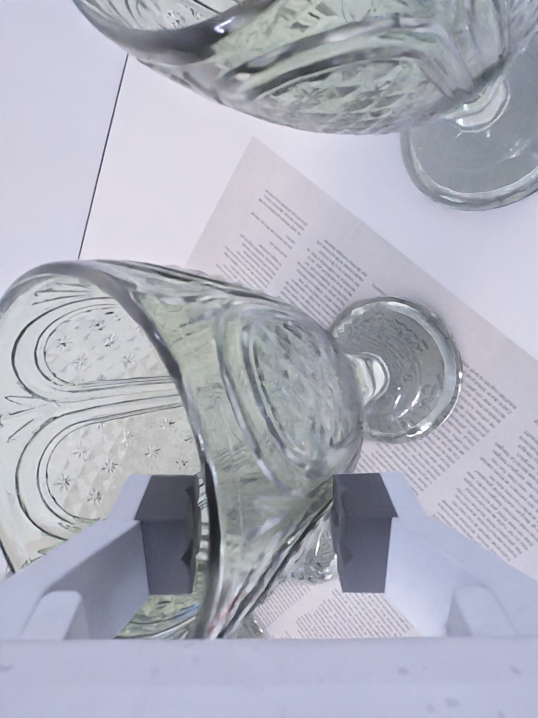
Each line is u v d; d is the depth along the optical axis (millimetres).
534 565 199
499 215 194
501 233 195
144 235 330
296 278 257
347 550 87
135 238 336
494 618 59
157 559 84
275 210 261
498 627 58
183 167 301
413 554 77
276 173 258
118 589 79
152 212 323
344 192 235
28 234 340
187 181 300
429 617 77
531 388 194
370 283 232
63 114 312
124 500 87
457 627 62
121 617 80
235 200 277
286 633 288
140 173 326
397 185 219
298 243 254
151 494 88
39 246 351
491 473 206
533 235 188
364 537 83
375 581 86
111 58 315
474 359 206
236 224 279
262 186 265
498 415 202
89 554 72
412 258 218
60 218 352
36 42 278
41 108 300
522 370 195
